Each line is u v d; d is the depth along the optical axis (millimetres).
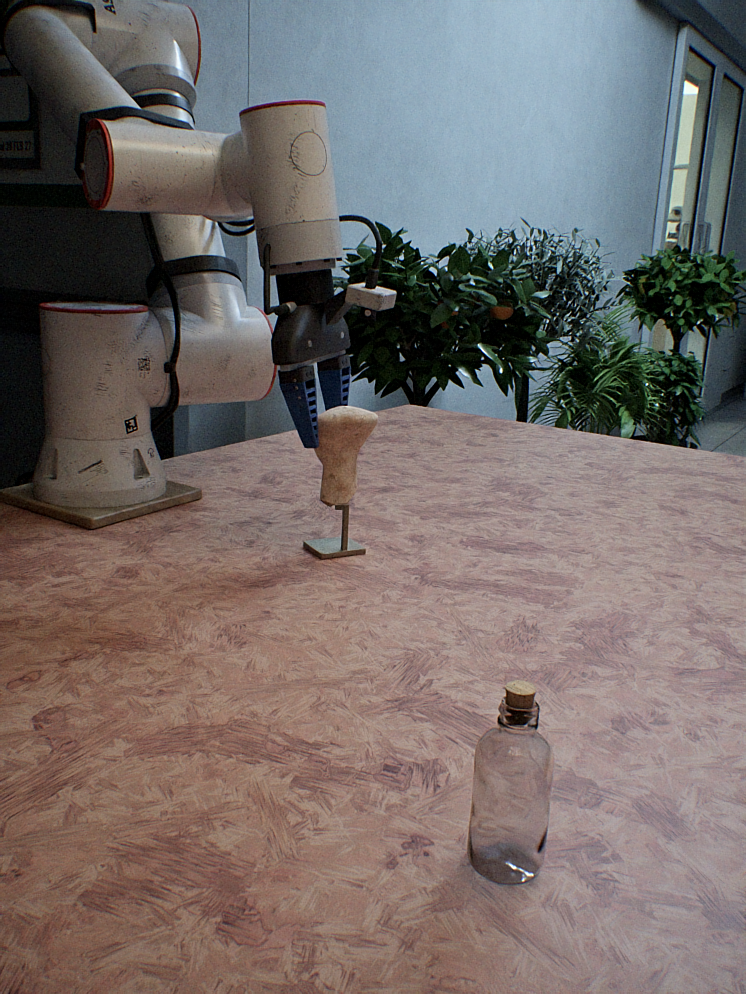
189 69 1175
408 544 979
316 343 865
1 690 636
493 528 1047
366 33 2404
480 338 1942
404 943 424
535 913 447
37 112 2070
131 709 618
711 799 547
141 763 557
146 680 659
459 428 1600
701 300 3896
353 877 466
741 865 489
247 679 667
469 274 1966
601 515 1118
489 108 3056
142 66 1123
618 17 3895
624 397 3392
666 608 836
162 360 1028
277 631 750
